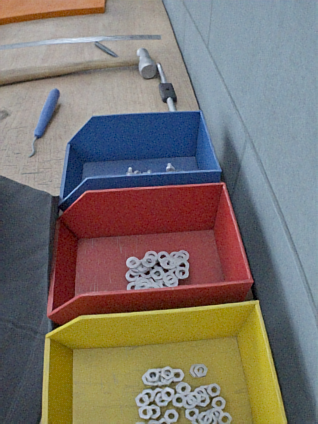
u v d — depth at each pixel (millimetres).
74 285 323
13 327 290
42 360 273
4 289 314
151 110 518
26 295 312
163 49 665
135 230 357
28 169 432
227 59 361
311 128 200
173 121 397
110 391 262
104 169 427
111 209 327
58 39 704
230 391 263
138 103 530
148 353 284
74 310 261
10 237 353
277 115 249
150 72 570
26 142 467
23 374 268
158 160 439
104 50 648
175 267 338
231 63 349
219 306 239
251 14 272
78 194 332
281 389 263
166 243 358
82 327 243
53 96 509
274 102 252
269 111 264
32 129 487
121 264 341
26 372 269
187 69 617
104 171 424
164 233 366
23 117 507
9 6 849
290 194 239
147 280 323
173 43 686
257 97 286
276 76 242
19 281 321
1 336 283
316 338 206
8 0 896
